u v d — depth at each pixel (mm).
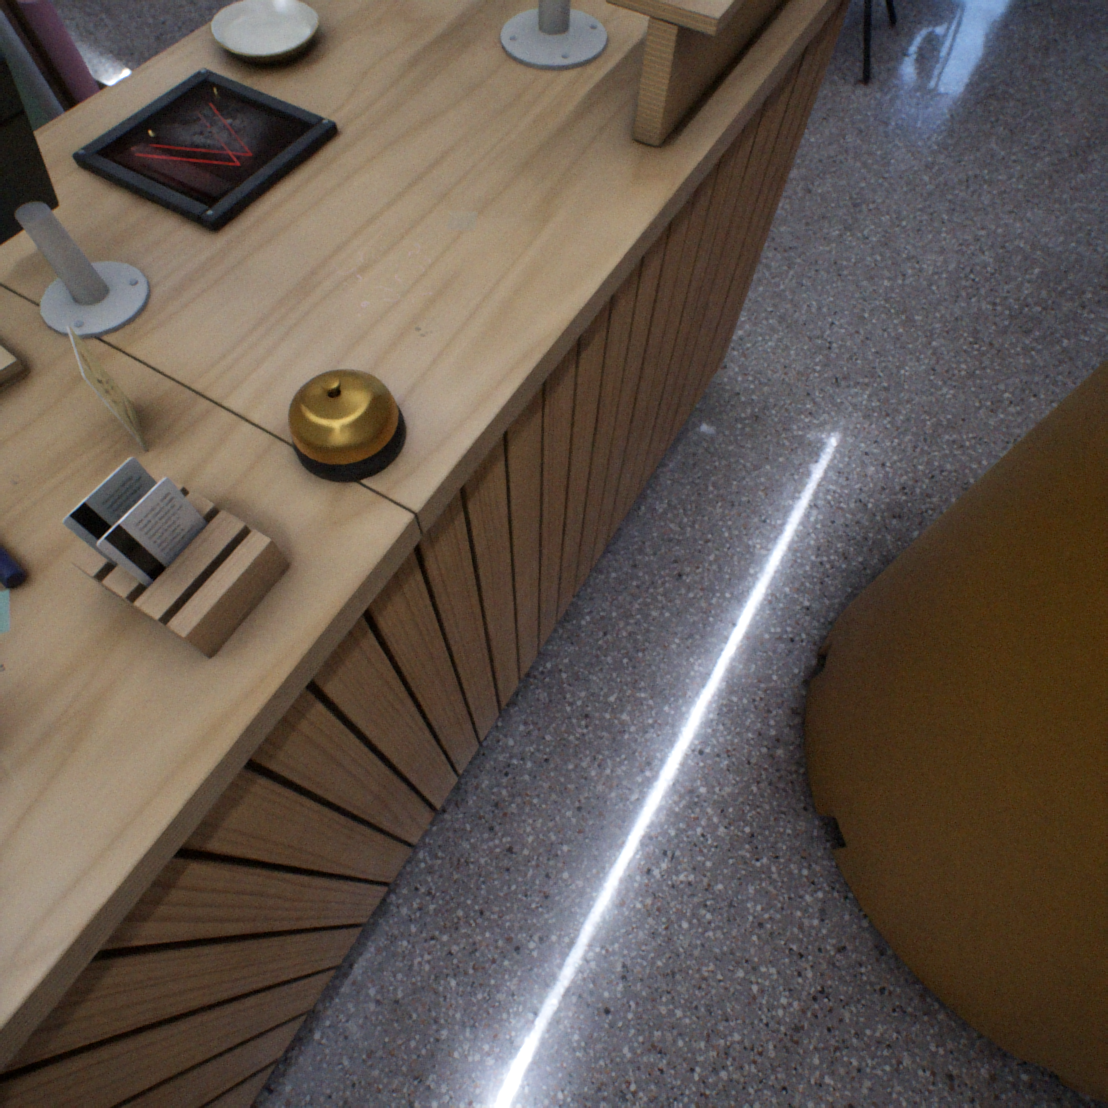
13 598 471
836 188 2108
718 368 1665
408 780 943
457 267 622
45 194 563
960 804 854
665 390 1201
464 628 810
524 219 653
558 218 654
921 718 918
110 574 435
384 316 594
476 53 786
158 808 408
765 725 1345
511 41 785
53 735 428
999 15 2550
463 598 751
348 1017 1124
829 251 1976
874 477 1615
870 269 1942
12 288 609
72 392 554
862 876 1150
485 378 562
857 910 1196
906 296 1892
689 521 1558
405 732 798
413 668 713
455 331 586
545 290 609
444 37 801
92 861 395
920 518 1563
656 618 1449
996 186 2109
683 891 1210
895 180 2125
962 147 2199
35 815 406
